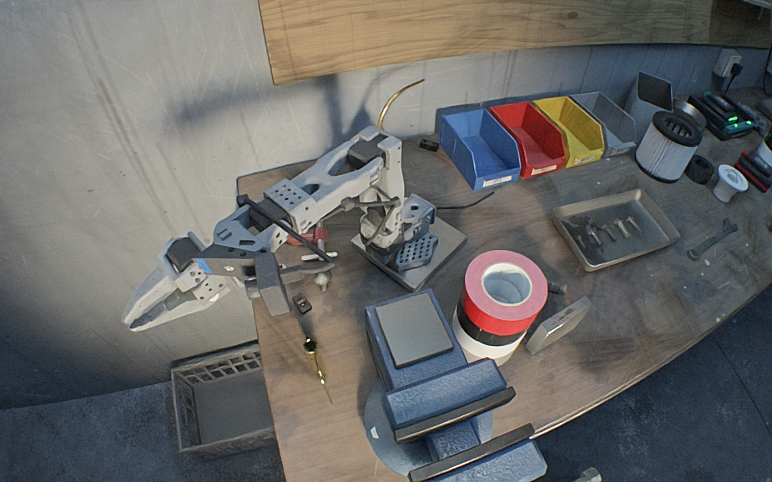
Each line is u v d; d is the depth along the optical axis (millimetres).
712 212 712
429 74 779
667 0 755
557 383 506
